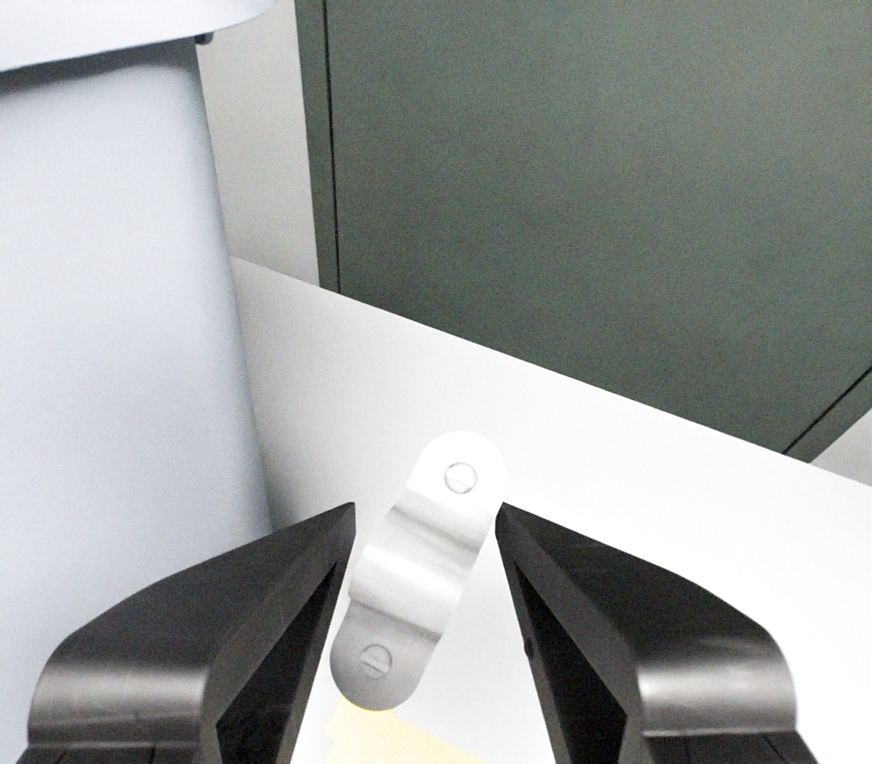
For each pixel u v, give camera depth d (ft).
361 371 1.580
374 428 1.454
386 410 1.497
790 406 2.717
